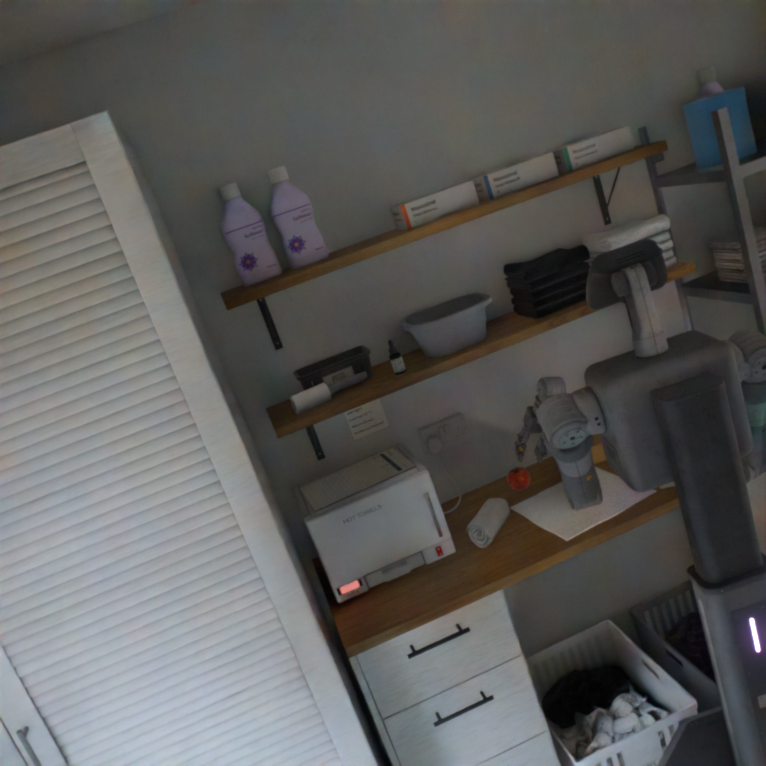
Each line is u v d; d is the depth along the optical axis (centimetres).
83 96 203.7
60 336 148.9
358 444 240.1
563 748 221.0
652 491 211.8
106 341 150.5
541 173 219.0
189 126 211.4
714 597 162.8
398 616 196.0
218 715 171.3
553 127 236.0
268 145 217.3
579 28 232.1
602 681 252.6
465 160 231.4
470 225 235.6
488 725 206.5
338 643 251.1
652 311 164.9
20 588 156.1
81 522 156.7
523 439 226.5
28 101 200.7
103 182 144.7
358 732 179.6
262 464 233.6
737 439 166.5
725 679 170.0
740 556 161.8
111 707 164.7
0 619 155.5
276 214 207.1
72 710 162.9
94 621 161.1
